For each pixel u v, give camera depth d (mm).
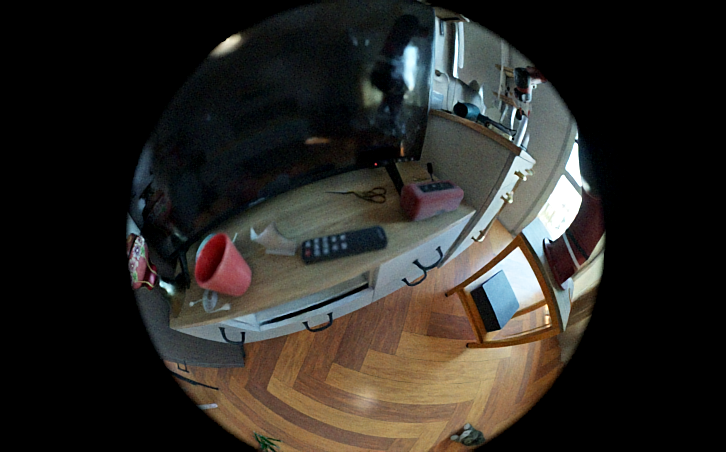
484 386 282
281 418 201
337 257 254
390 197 372
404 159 370
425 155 502
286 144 215
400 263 334
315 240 260
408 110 254
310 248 251
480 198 356
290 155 236
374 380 434
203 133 90
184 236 168
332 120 220
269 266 245
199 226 194
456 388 337
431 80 189
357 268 249
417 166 504
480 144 273
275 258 257
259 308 196
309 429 189
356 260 259
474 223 413
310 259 239
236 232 300
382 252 270
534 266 200
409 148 349
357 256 264
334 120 222
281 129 187
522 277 676
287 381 384
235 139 147
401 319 627
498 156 238
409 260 353
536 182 537
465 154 339
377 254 267
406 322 616
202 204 174
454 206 318
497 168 258
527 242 225
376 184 410
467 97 406
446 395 323
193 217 170
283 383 371
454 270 780
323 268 248
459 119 280
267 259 255
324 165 291
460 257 835
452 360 455
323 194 382
